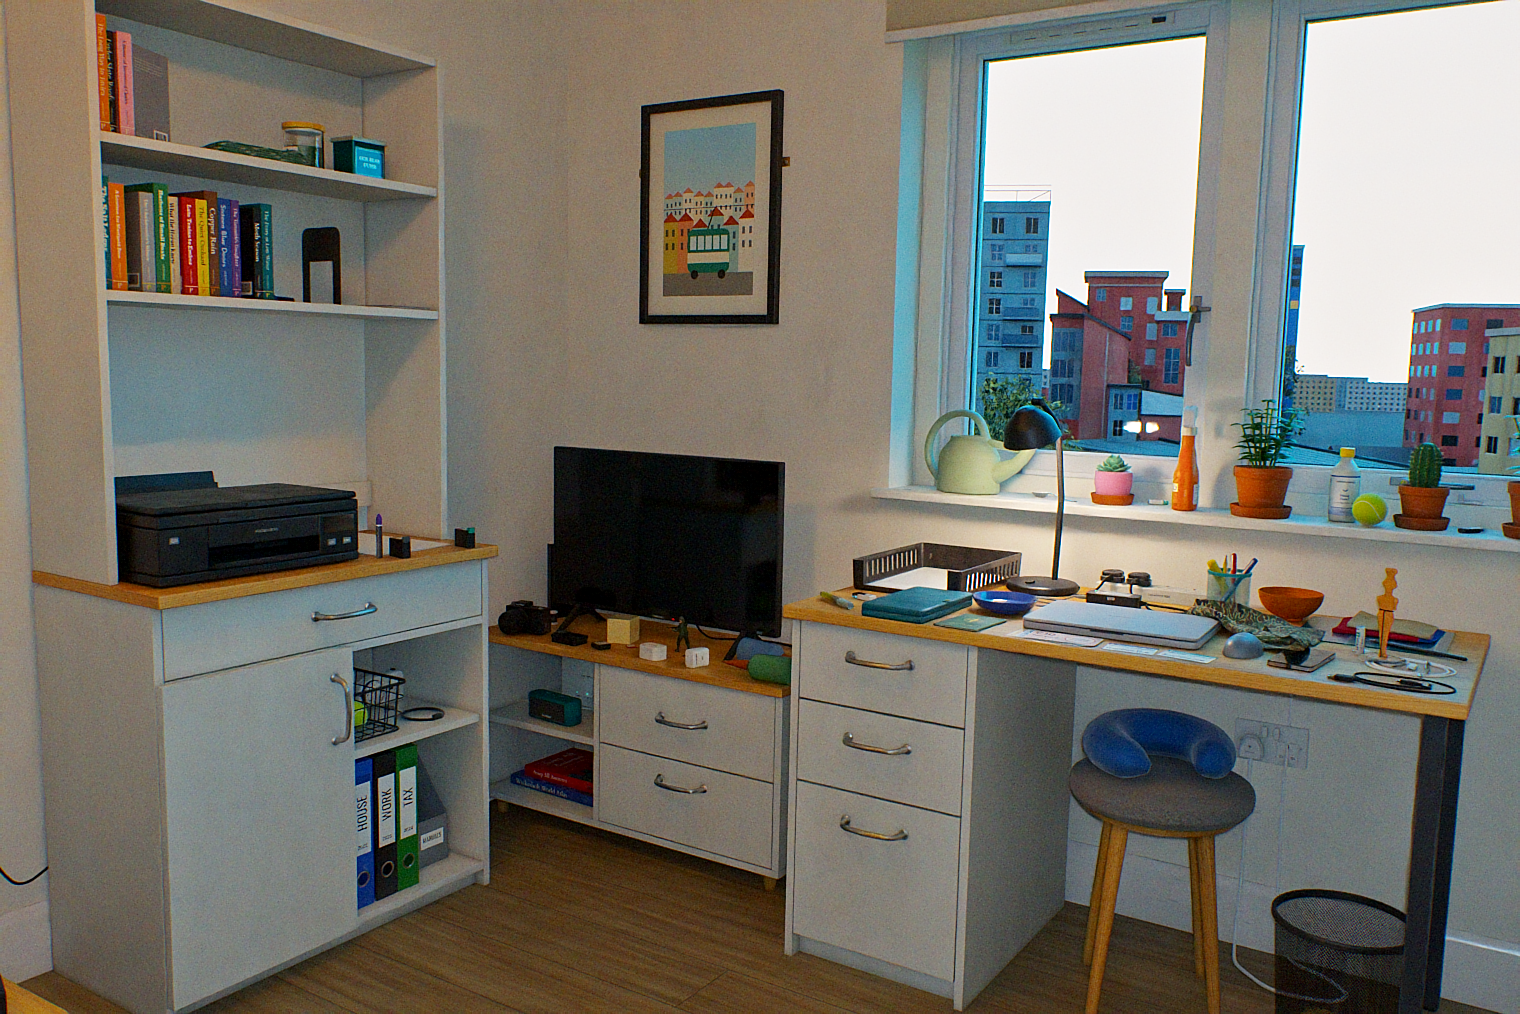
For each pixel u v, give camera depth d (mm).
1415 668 2025
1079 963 2552
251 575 2325
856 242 3021
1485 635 2319
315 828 2427
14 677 2343
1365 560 2466
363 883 2639
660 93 3301
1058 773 2712
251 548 2435
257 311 2545
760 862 2833
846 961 2518
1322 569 2510
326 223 2802
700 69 3224
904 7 2878
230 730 2251
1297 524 2487
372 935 2607
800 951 2578
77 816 2322
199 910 2228
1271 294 2676
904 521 3017
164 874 2180
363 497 2937
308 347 2828
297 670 2362
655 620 3470
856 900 2456
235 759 2265
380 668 2995
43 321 2233
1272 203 2658
